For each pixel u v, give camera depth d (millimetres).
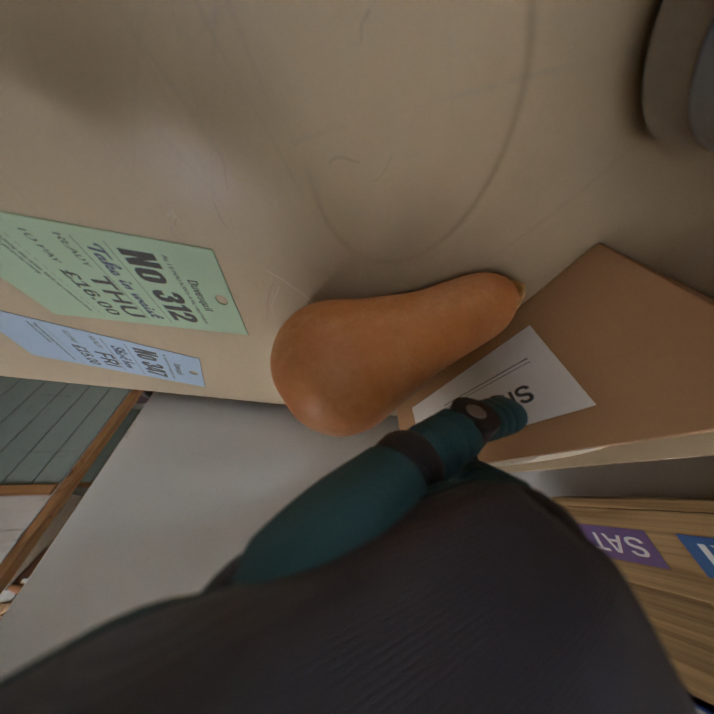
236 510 164
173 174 57
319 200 63
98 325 106
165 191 60
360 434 242
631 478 187
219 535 153
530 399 91
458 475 63
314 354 61
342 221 68
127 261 77
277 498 178
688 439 111
